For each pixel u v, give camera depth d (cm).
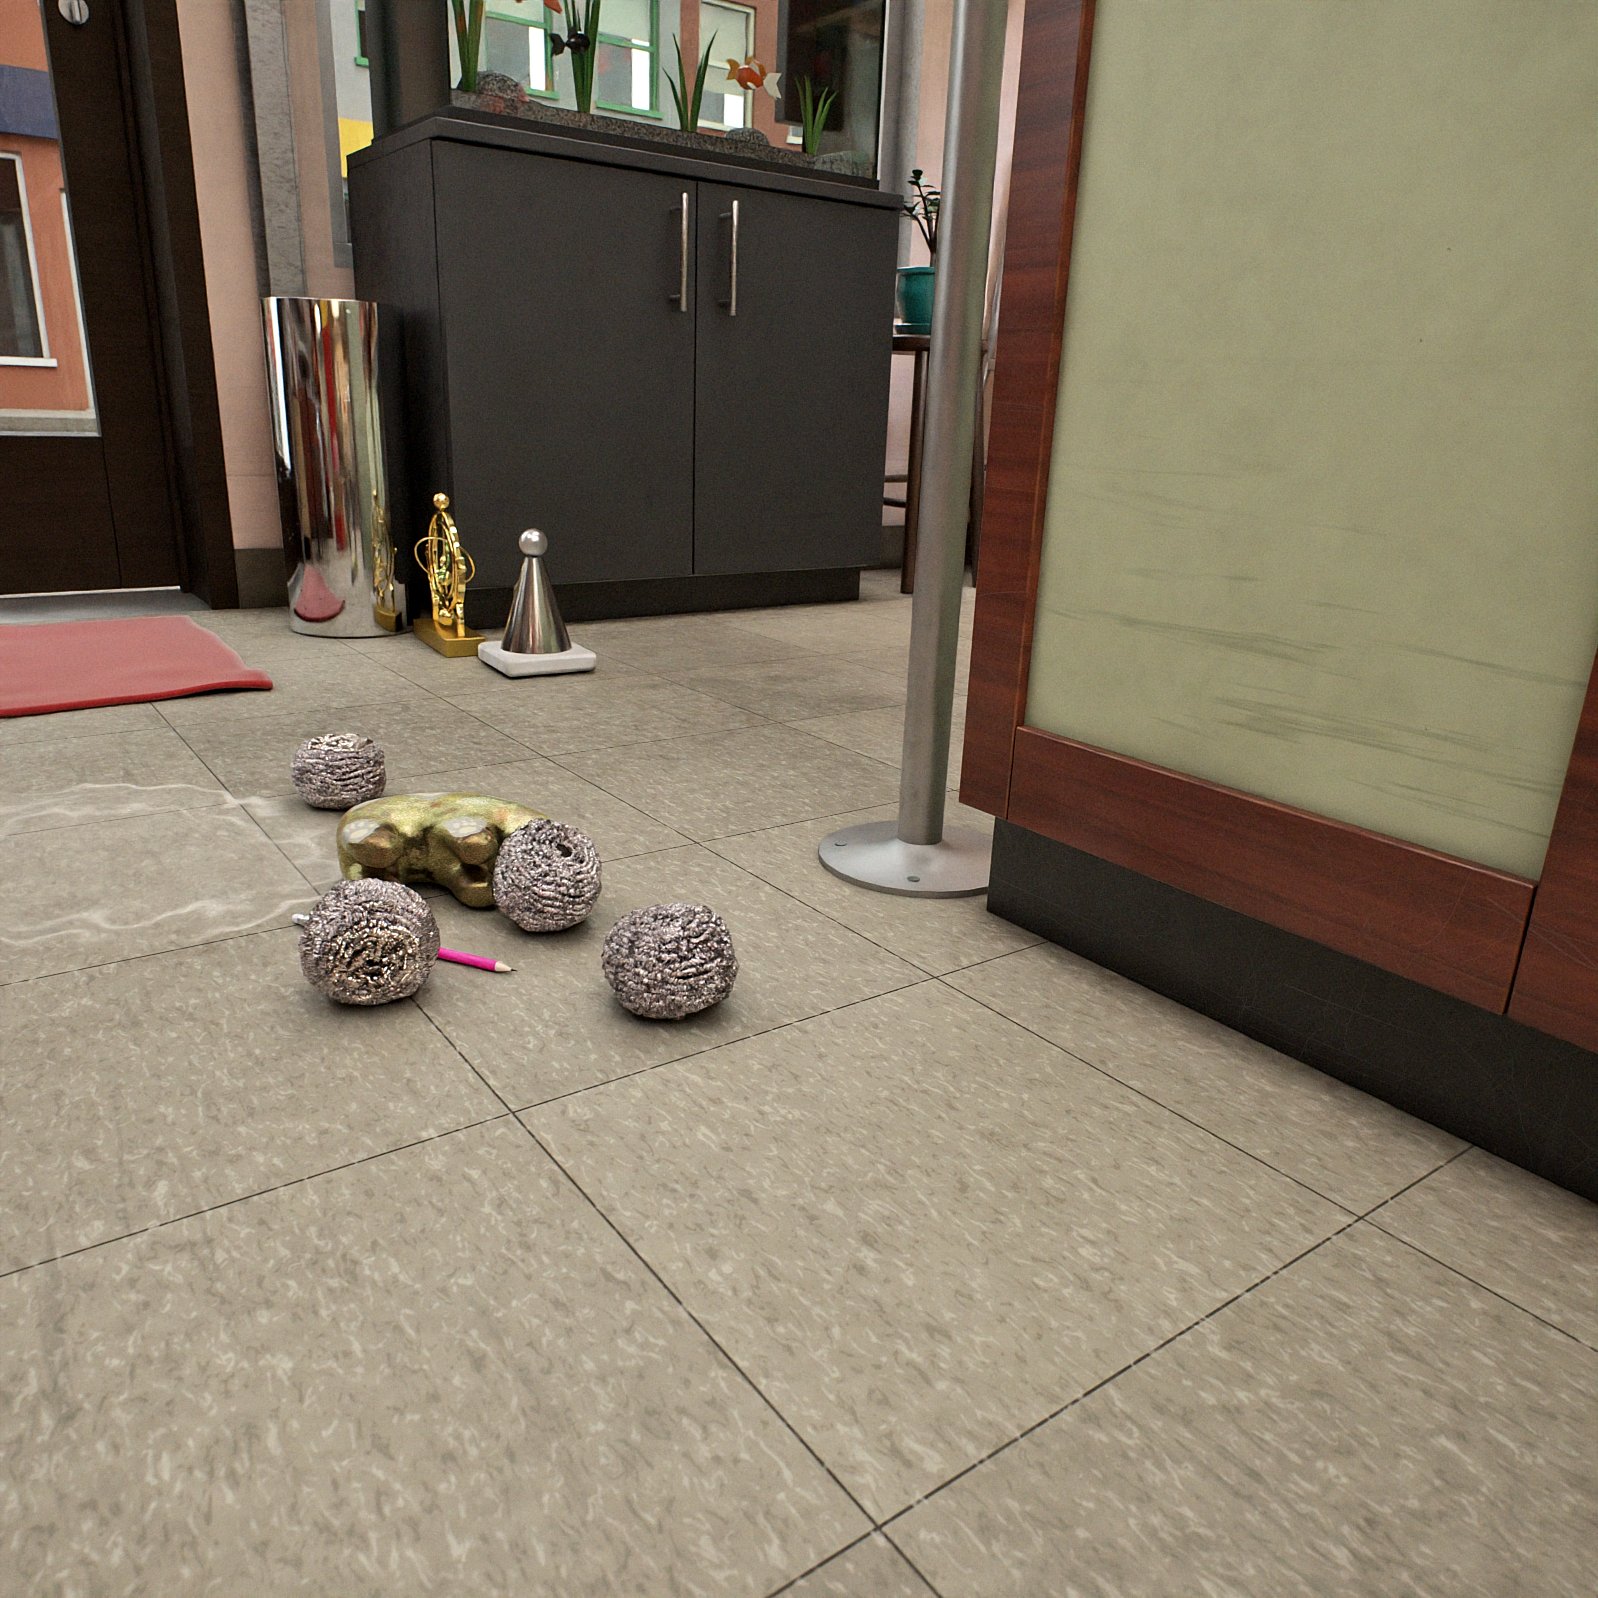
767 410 210.9
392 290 189.5
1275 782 69.4
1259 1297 53.5
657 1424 45.7
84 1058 68.7
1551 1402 48.3
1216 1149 64.2
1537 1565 41.3
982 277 88.1
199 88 183.2
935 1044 73.7
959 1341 50.3
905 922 90.9
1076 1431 46.1
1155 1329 51.4
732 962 74.7
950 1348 49.9
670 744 135.3
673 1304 51.8
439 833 90.4
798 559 223.4
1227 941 76.0
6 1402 45.6
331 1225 55.8
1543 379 55.2
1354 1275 55.1
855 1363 48.9
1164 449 71.9
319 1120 63.8
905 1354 49.5
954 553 93.9
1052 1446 45.4
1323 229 62.2
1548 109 53.4
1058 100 72.8
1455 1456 45.6
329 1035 72.1
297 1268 53.0
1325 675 66.0
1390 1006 67.9
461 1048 71.3
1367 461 62.3
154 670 156.8
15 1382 46.5
